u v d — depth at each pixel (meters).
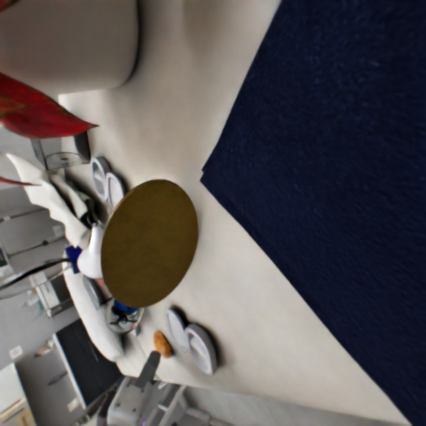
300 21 0.103
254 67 0.125
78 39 0.176
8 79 0.135
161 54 0.203
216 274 0.252
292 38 0.107
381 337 0.123
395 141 0.095
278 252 0.154
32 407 2.030
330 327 0.149
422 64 0.083
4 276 2.424
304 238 0.137
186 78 0.191
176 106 0.211
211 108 0.182
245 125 0.141
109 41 0.194
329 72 0.102
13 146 1.673
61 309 2.490
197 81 0.184
